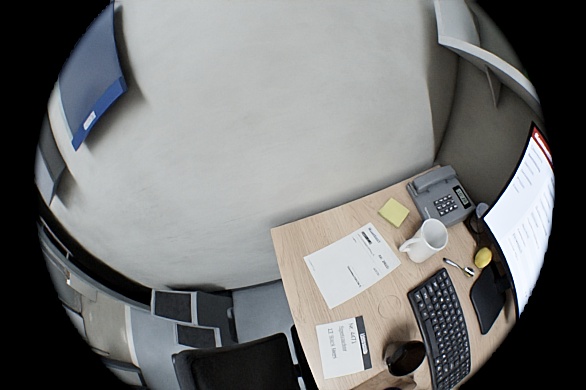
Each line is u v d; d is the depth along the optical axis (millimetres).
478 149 296
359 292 304
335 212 469
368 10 151
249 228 488
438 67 244
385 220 418
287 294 331
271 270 807
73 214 181
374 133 363
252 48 185
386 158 439
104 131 155
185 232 425
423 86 287
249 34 167
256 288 983
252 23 154
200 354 104
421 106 332
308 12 155
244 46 179
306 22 169
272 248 620
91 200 215
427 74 261
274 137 309
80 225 224
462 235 306
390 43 205
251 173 352
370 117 328
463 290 200
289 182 401
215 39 156
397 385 90
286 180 394
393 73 257
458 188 348
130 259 455
